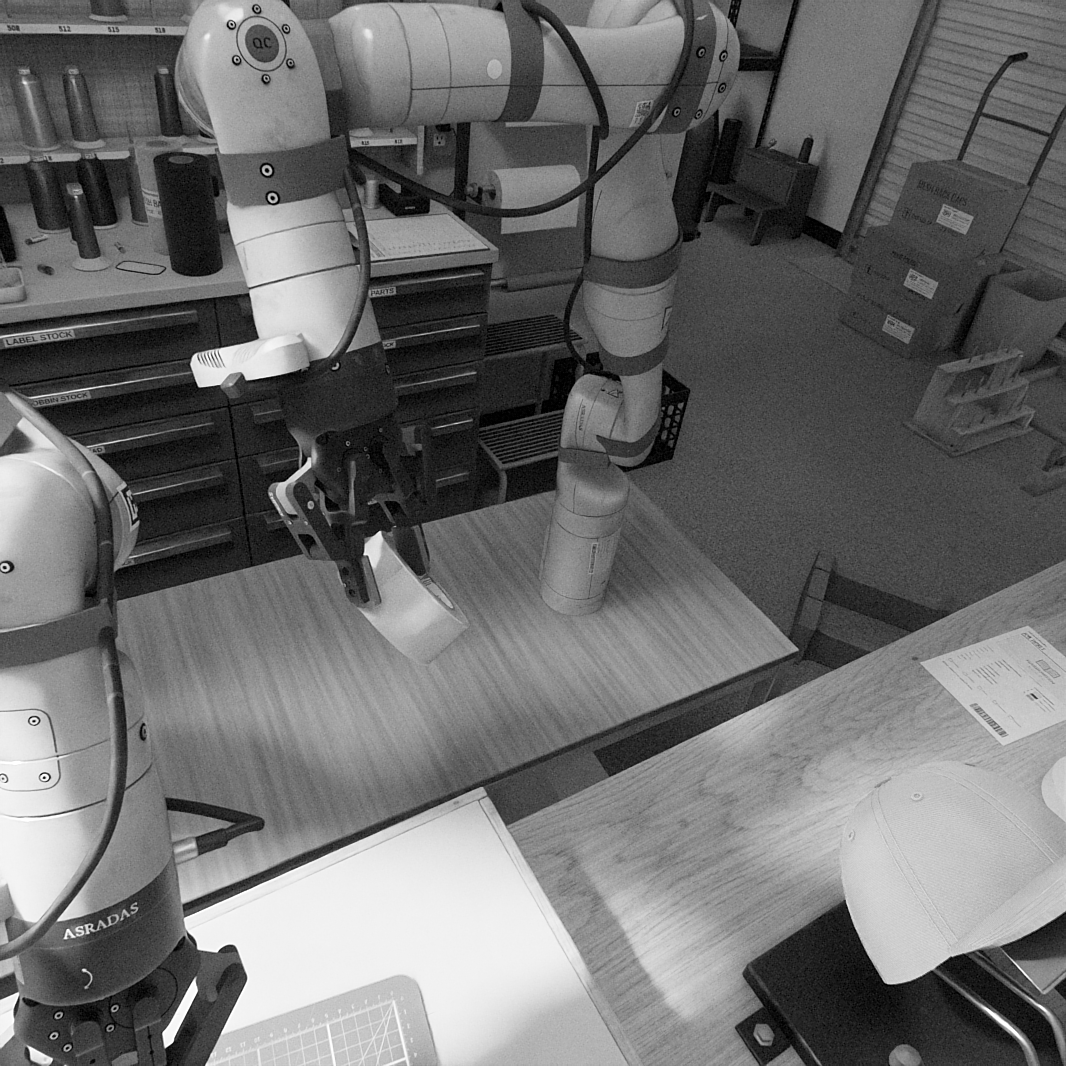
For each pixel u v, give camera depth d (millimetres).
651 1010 736
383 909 682
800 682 2125
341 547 531
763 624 1137
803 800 921
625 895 815
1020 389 3232
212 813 442
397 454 562
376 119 517
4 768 351
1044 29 3491
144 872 382
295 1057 592
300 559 1145
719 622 1131
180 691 954
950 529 2714
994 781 631
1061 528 2782
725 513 2659
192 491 1820
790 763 958
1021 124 3401
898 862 611
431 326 1872
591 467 1007
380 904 685
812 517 2689
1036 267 3763
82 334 1474
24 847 356
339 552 528
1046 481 2874
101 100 1716
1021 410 3223
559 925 687
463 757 923
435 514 2247
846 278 4390
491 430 2452
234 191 472
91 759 360
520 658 1045
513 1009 633
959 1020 734
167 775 870
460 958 659
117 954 375
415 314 1839
